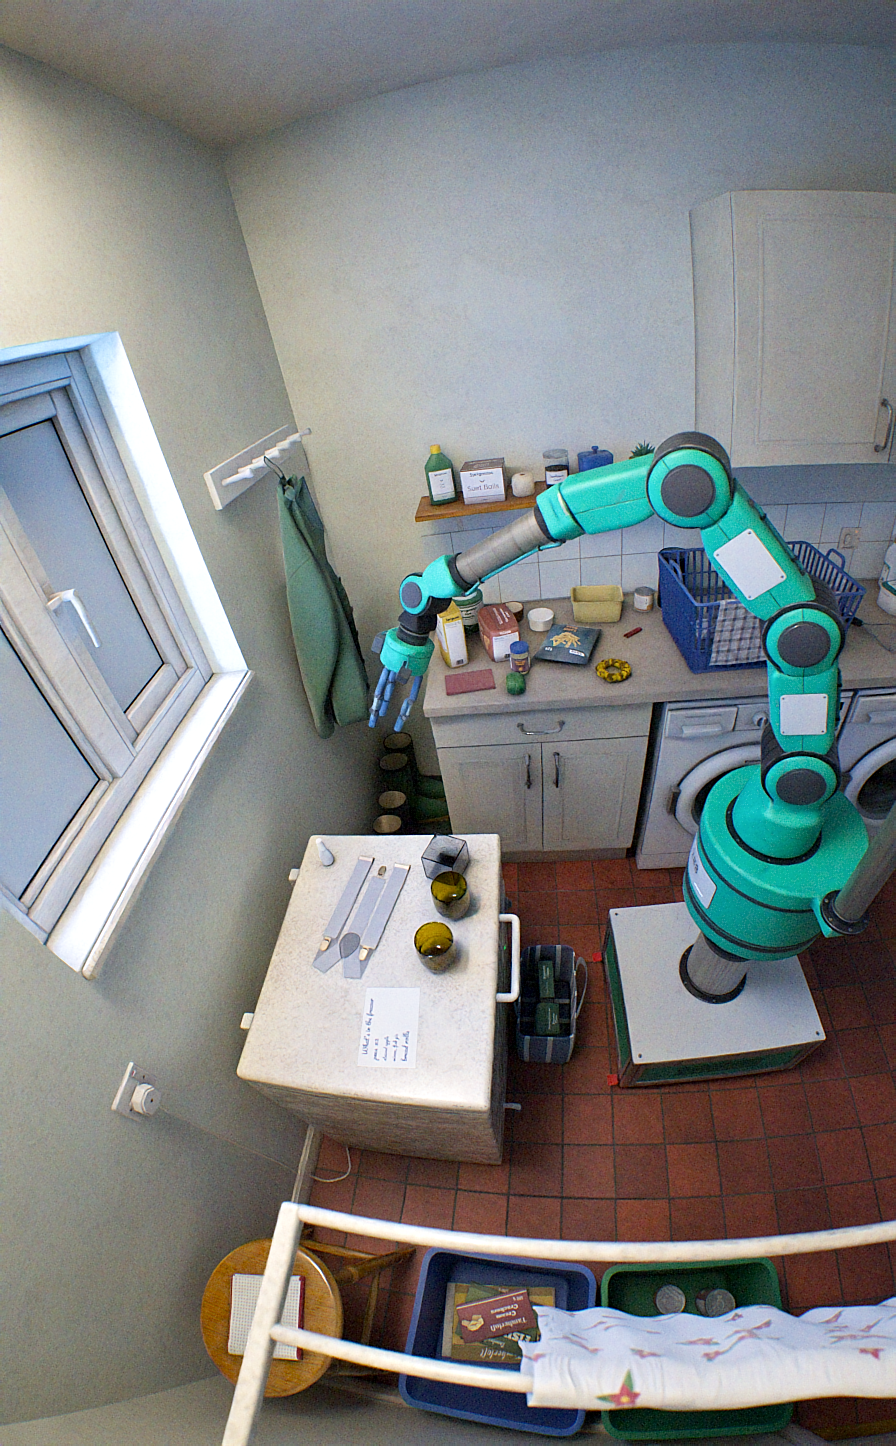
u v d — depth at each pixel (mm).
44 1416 411
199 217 1092
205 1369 742
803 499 1499
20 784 794
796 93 792
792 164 915
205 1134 937
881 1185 902
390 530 1895
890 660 1249
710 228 995
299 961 1091
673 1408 166
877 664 1253
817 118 815
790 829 797
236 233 1286
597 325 1340
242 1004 1150
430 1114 862
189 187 1038
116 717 1017
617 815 1778
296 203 1252
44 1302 492
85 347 870
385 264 1339
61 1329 498
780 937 866
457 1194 1246
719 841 916
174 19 563
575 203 1137
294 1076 893
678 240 1135
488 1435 651
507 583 1933
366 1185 1313
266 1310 244
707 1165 1123
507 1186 1234
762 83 804
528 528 799
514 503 1543
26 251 620
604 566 1815
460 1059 860
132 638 1106
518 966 994
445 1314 989
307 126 1104
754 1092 1229
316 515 1315
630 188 1078
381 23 705
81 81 647
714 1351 204
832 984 1379
